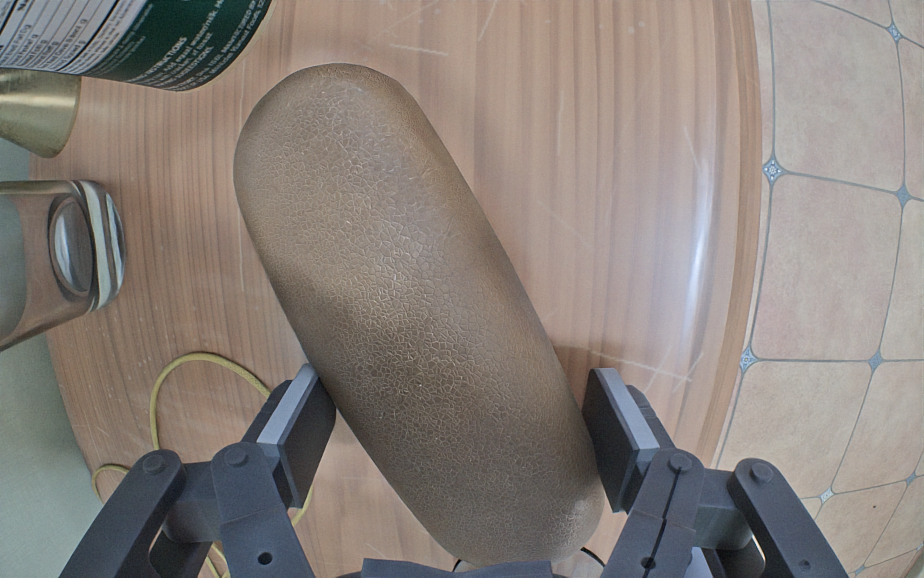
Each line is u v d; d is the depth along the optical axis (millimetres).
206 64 116
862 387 821
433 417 94
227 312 149
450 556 155
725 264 114
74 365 183
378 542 161
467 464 96
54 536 188
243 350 151
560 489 95
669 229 115
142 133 141
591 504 99
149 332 161
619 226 118
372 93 87
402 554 160
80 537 214
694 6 99
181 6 87
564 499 96
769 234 810
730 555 71
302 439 95
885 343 786
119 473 196
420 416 95
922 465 804
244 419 159
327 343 99
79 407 192
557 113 114
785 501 63
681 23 101
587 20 106
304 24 121
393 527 157
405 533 156
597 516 101
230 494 67
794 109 738
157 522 59
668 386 124
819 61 695
